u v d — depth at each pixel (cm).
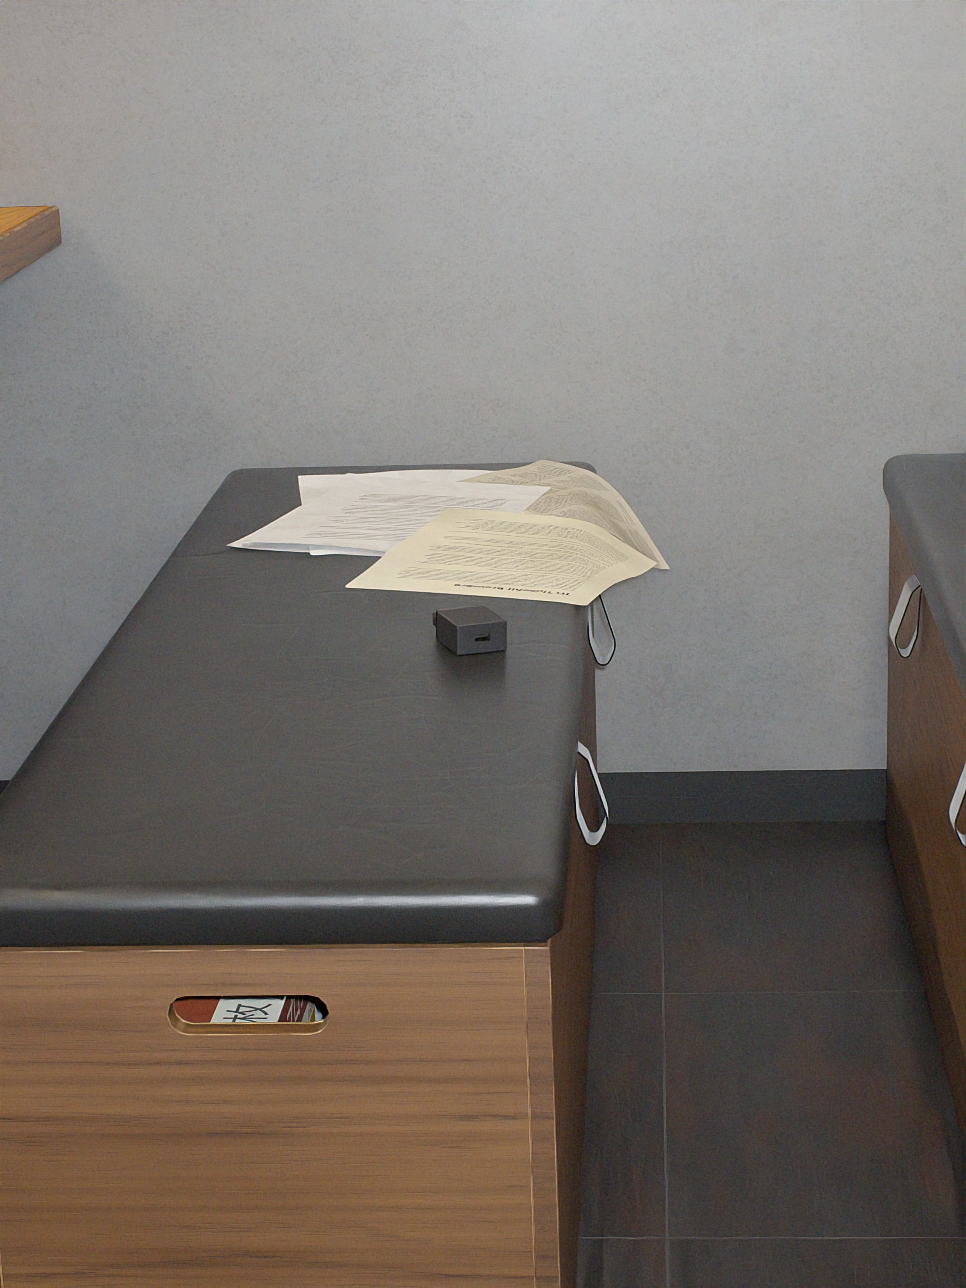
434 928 152.4
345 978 154.6
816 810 278.4
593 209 260.8
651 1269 189.6
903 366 263.6
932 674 223.9
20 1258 161.7
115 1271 161.6
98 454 271.6
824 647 272.9
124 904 153.3
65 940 154.1
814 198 259.1
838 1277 187.6
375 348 266.4
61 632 277.7
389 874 153.7
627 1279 188.4
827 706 274.8
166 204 263.4
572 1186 182.7
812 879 262.5
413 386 267.4
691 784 278.4
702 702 275.6
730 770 277.7
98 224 264.4
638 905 257.5
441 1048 155.6
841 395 264.9
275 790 168.0
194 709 185.6
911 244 259.9
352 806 164.6
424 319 265.2
